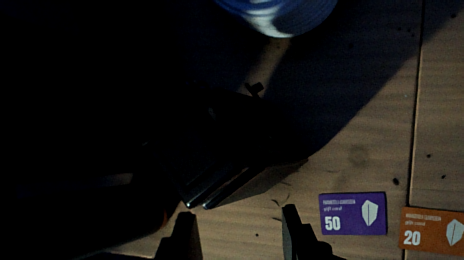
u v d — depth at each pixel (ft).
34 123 0.780
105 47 1.004
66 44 0.889
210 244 1.455
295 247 0.467
